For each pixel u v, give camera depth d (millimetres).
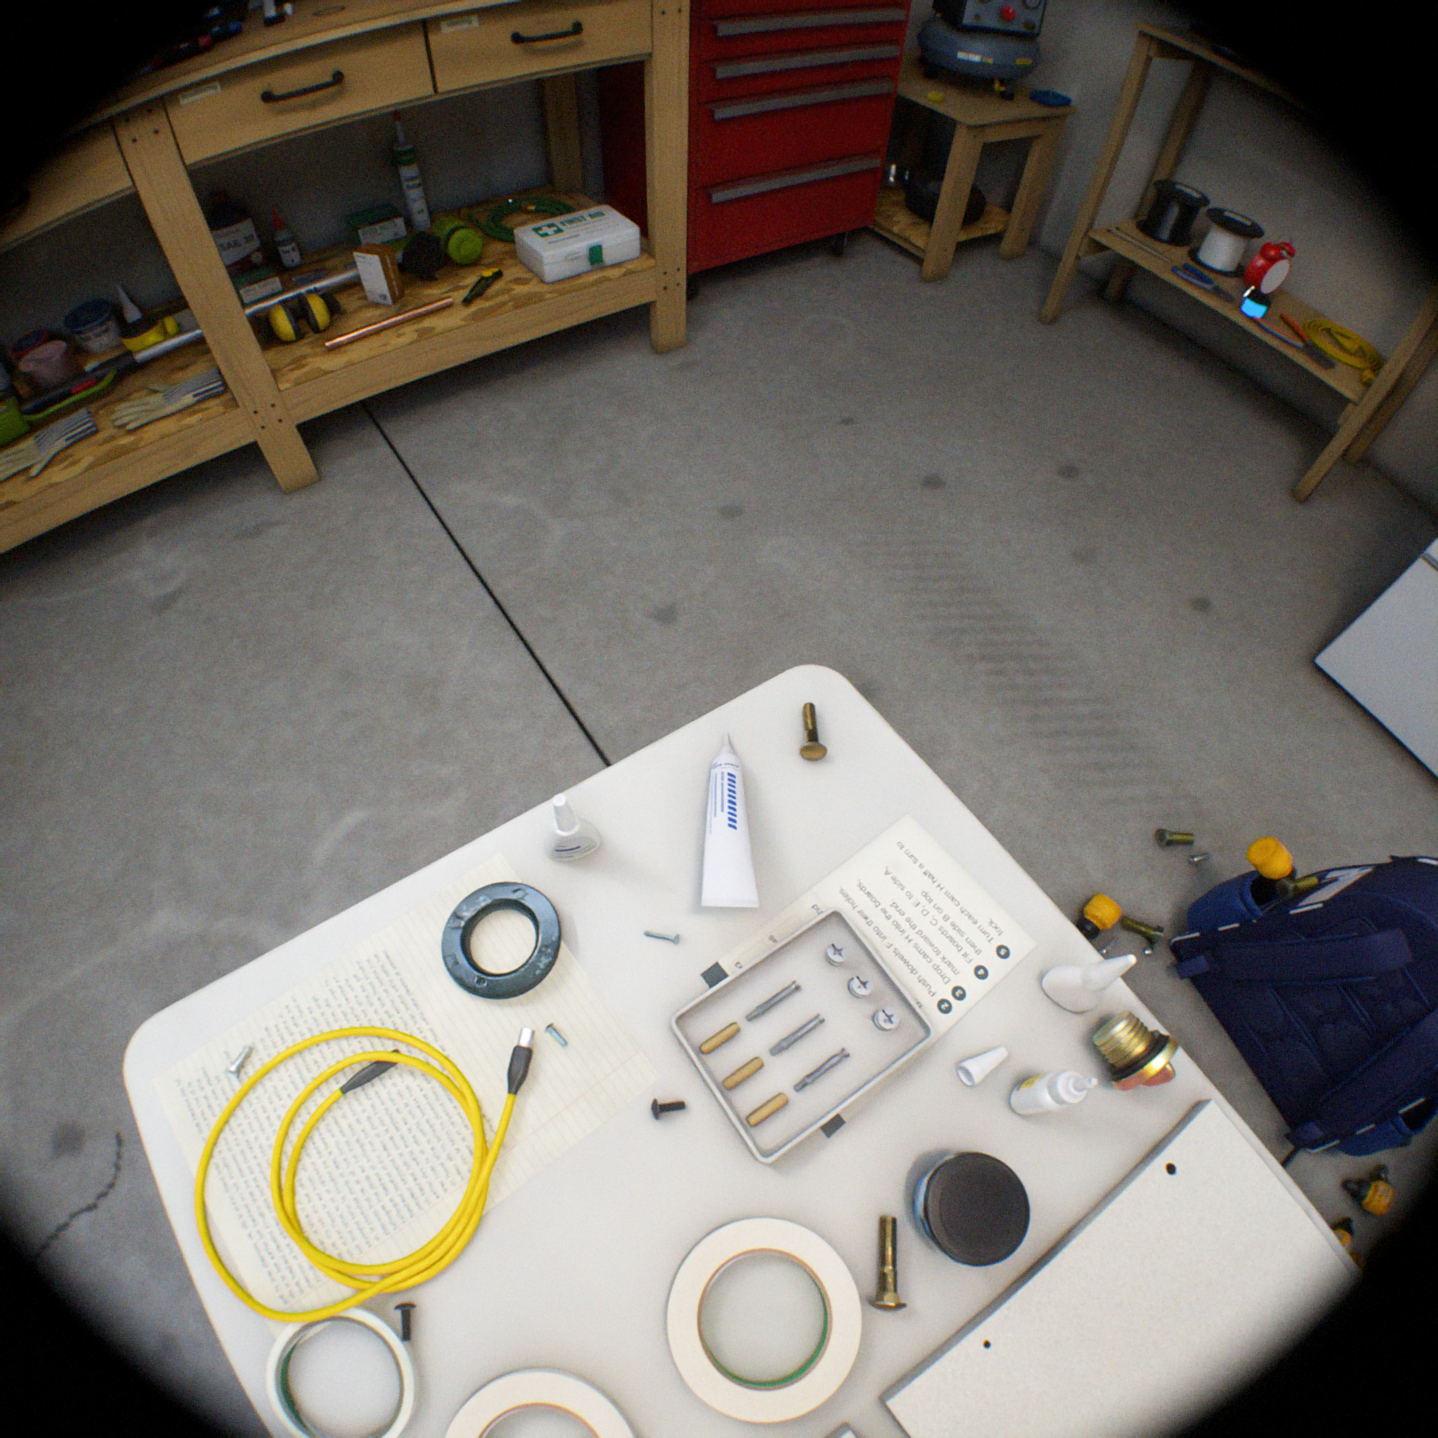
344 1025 515
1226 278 1818
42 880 1181
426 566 1575
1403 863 851
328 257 1787
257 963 536
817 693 676
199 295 1273
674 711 1395
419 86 1213
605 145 2007
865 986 525
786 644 1485
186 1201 447
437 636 1476
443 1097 493
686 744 645
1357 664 1393
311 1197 455
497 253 1786
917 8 2151
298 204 1714
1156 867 1248
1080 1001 507
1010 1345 406
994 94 1977
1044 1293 422
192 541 1609
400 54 1153
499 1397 391
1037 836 1276
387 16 1059
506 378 1936
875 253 2361
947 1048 518
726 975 542
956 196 2045
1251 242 1874
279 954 540
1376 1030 840
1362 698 1413
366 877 1210
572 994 532
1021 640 1505
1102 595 1577
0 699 1375
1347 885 898
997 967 548
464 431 1815
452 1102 491
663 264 1796
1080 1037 521
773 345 2041
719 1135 486
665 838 598
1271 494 1789
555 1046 513
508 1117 480
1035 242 2457
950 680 1447
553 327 1765
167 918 1159
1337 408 1906
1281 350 1651
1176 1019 1111
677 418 1856
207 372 1468
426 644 1465
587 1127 486
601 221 1730
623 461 1765
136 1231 912
